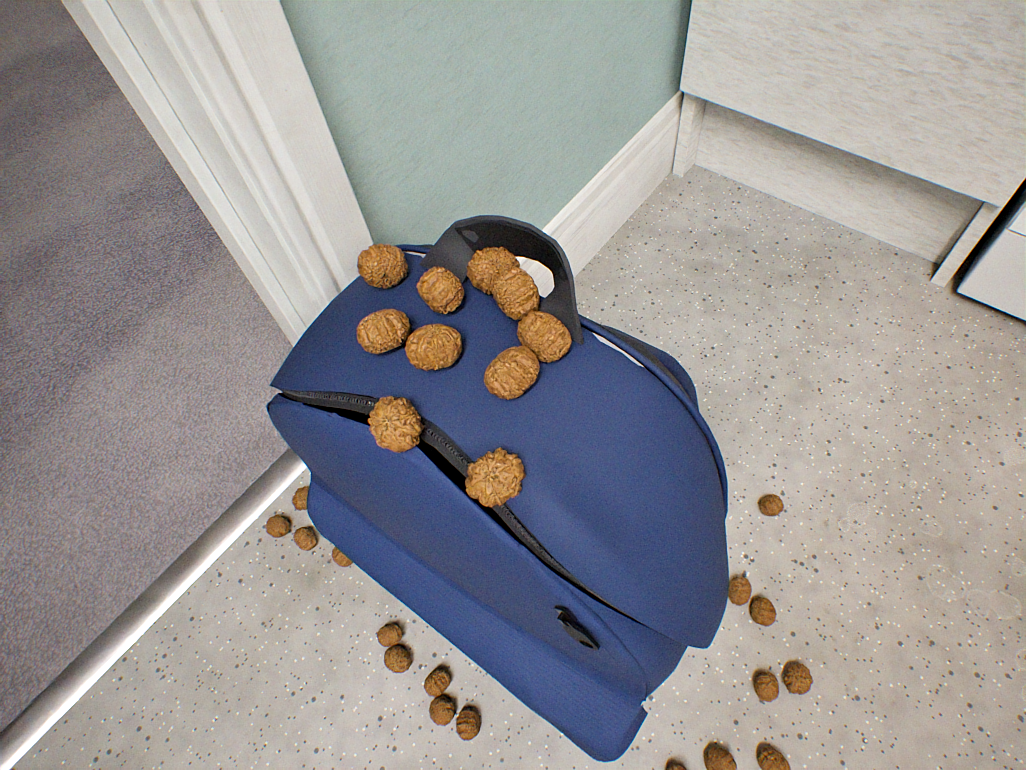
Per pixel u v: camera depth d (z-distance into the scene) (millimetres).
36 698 657
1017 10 567
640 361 326
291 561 712
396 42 460
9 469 803
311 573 703
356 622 671
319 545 718
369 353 342
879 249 872
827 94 725
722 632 637
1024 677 596
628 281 878
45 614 703
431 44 487
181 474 779
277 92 385
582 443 308
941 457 712
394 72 472
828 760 575
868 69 679
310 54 410
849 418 746
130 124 1161
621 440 313
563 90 662
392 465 323
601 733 433
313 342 372
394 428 301
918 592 642
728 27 742
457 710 620
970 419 733
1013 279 745
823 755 577
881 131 717
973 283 780
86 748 630
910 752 573
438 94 520
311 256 475
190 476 777
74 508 767
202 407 828
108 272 969
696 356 807
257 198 432
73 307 938
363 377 336
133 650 675
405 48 469
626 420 316
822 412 753
